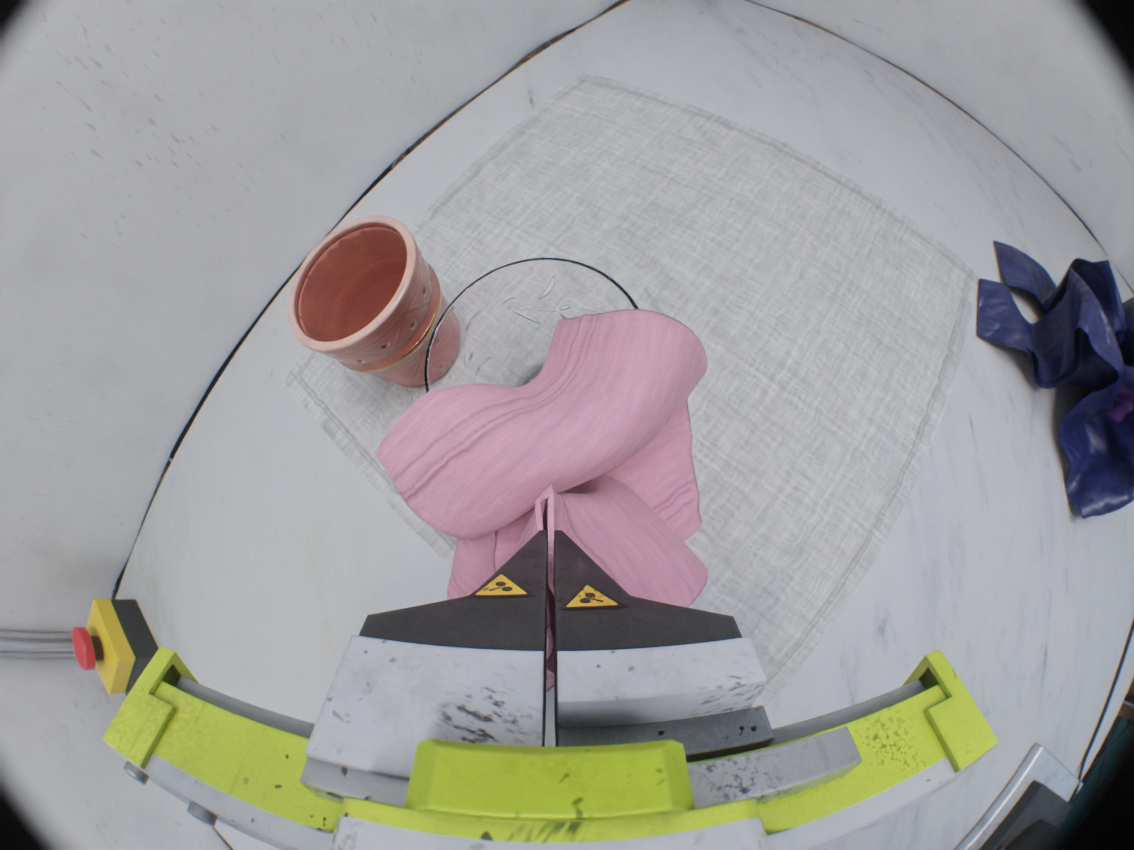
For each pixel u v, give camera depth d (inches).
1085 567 5.21
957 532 6.96
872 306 8.70
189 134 6.57
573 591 3.74
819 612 7.29
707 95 11.39
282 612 9.26
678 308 9.49
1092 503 5.09
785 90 11.07
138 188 6.27
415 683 2.49
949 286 8.39
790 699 6.90
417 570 9.01
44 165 3.51
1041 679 4.81
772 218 9.75
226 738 2.01
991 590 6.29
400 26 9.04
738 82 11.43
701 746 2.33
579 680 2.58
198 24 4.67
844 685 6.71
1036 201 8.26
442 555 8.95
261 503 10.18
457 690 2.47
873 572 7.27
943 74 9.34
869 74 10.92
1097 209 6.21
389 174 12.57
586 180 10.97
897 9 8.35
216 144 7.38
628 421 5.46
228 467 10.71
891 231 9.09
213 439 11.11
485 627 3.14
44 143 3.19
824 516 7.80
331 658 8.75
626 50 12.70
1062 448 6.45
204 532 10.34
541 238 10.63
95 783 4.54
